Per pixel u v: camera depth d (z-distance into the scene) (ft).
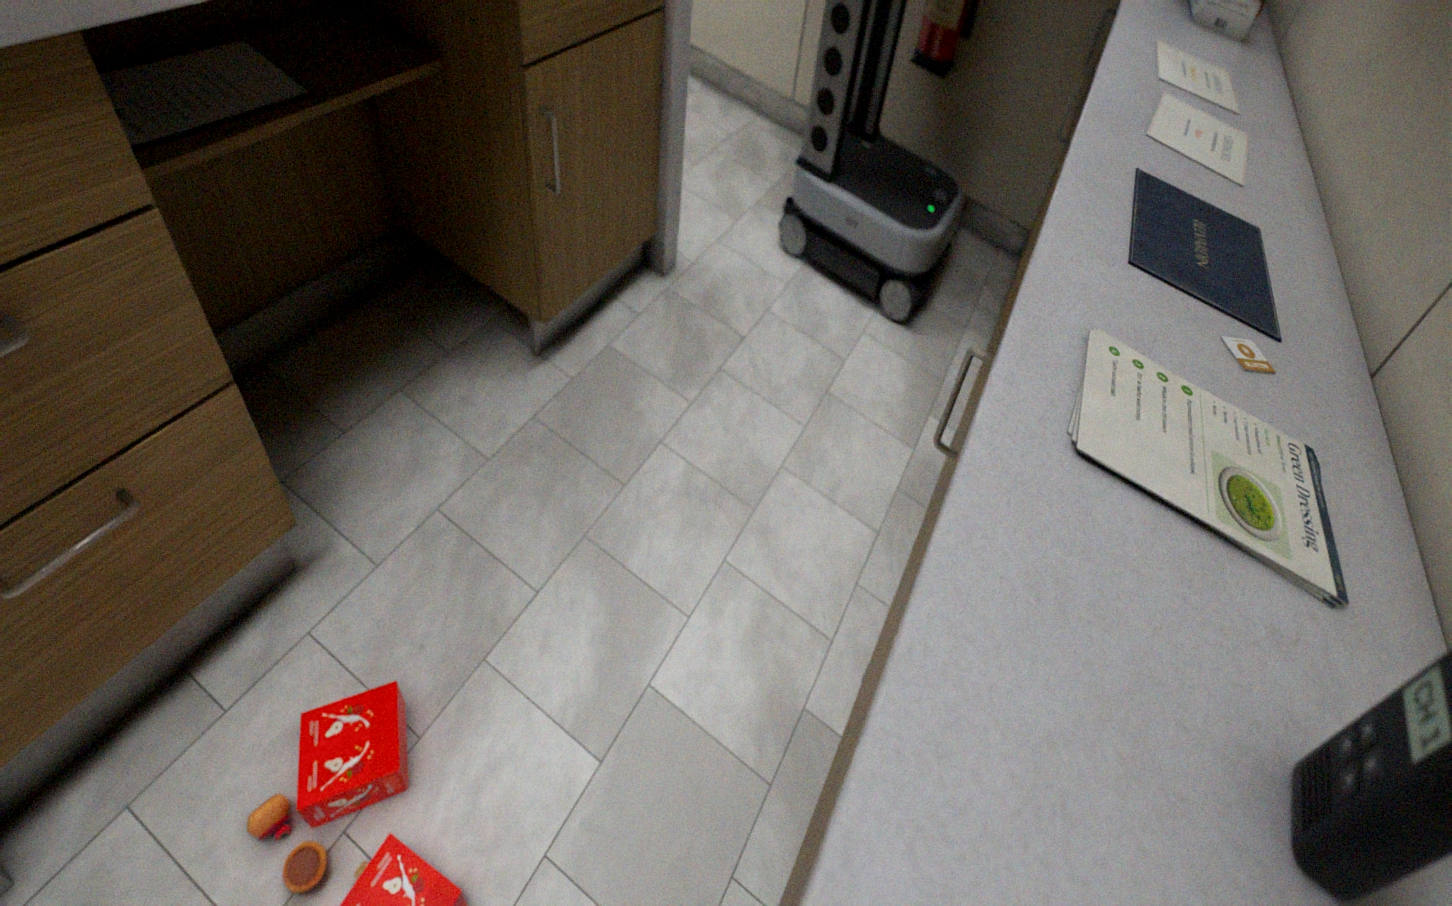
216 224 4.519
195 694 3.691
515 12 4.066
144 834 3.285
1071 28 7.182
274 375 5.060
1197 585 1.470
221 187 4.466
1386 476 1.882
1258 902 1.078
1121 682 1.274
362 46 4.427
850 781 1.053
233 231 4.632
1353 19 3.640
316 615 4.082
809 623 4.788
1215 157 3.141
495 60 4.315
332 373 5.188
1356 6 3.671
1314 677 1.385
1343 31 3.720
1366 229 2.630
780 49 8.928
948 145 8.408
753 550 5.056
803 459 5.723
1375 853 1.024
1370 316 2.368
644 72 5.406
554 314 5.463
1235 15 4.655
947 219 6.982
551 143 4.709
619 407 5.621
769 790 4.046
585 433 5.377
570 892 3.522
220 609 3.845
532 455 5.136
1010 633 1.286
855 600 4.988
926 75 8.150
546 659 4.226
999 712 1.180
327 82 4.082
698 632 4.560
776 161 8.775
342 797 3.403
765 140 9.059
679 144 6.113
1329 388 2.106
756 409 5.959
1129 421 1.737
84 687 3.131
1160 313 2.157
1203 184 2.922
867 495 5.636
